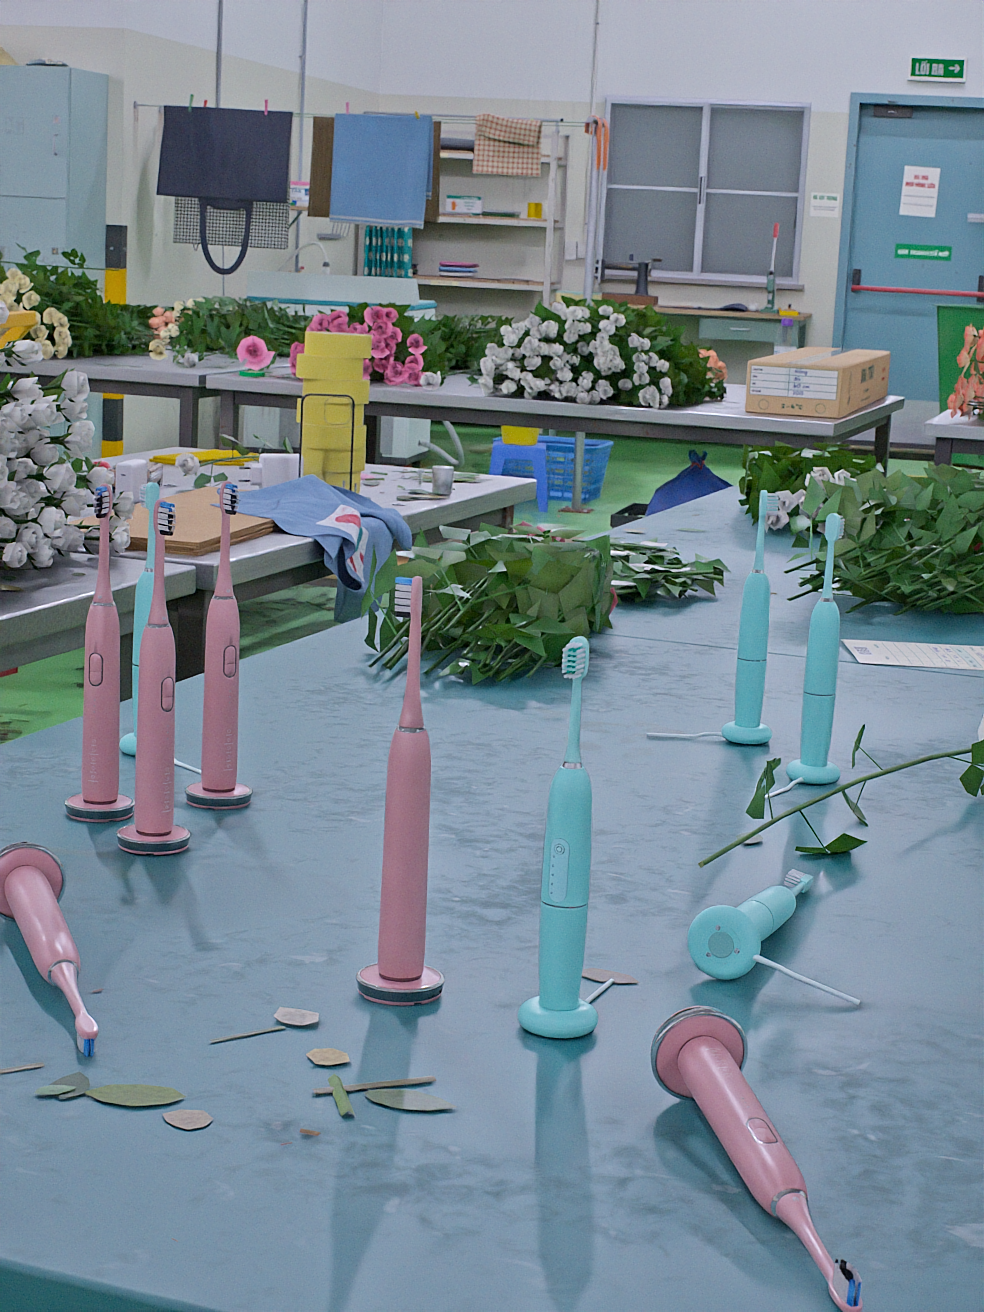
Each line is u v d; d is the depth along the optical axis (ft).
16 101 30.957
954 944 4.928
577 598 7.766
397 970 4.394
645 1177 3.633
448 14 45.285
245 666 7.558
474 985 4.511
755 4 44.023
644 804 6.002
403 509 11.325
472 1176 3.605
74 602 8.329
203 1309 3.126
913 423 45.364
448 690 7.335
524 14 44.975
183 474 12.352
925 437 45.364
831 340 44.865
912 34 43.517
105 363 20.691
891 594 9.438
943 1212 3.554
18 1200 3.432
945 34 43.391
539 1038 4.234
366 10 44.320
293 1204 3.469
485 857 5.426
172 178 32.637
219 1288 3.184
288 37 39.503
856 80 43.885
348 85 43.530
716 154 44.640
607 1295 3.222
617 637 8.439
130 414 33.526
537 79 45.150
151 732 5.269
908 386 45.259
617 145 44.932
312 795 5.924
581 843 4.186
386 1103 3.871
